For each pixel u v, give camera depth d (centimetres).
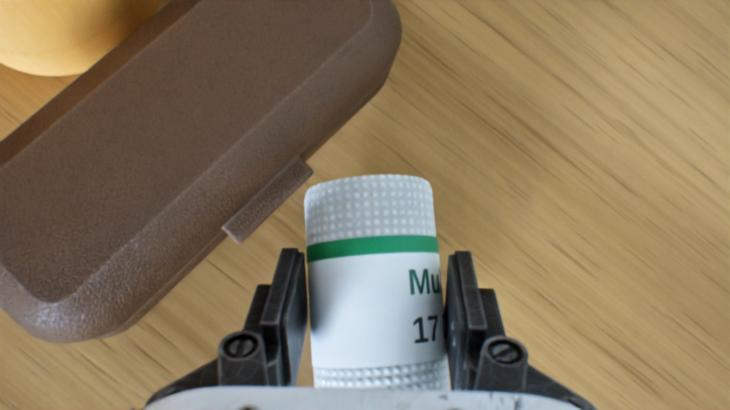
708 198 24.8
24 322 16.5
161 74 17.8
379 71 19.8
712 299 24.1
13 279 16.3
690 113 25.4
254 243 22.2
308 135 19.0
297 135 18.6
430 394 11.9
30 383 20.5
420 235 18.7
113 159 17.1
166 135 17.5
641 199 24.5
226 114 17.8
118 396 20.7
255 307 17.4
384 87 23.9
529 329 22.9
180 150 17.4
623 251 24.0
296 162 19.7
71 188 16.9
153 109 17.5
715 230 24.6
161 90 17.7
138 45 17.9
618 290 23.7
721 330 23.9
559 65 25.1
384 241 18.1
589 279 23.6
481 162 23.9
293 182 19.6
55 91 22.3
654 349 23.4
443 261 23.0
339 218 18.4
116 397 20.7
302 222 22.6
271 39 18.4
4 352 20.5
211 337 21.5
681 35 26.1
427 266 18.7
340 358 17.8
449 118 24.0
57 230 16.6
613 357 23.1
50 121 17.2
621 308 23.5
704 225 24.6
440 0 24.9
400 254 18.1
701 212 24.7
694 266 24.2
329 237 18.6
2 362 20.5
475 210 23.5
